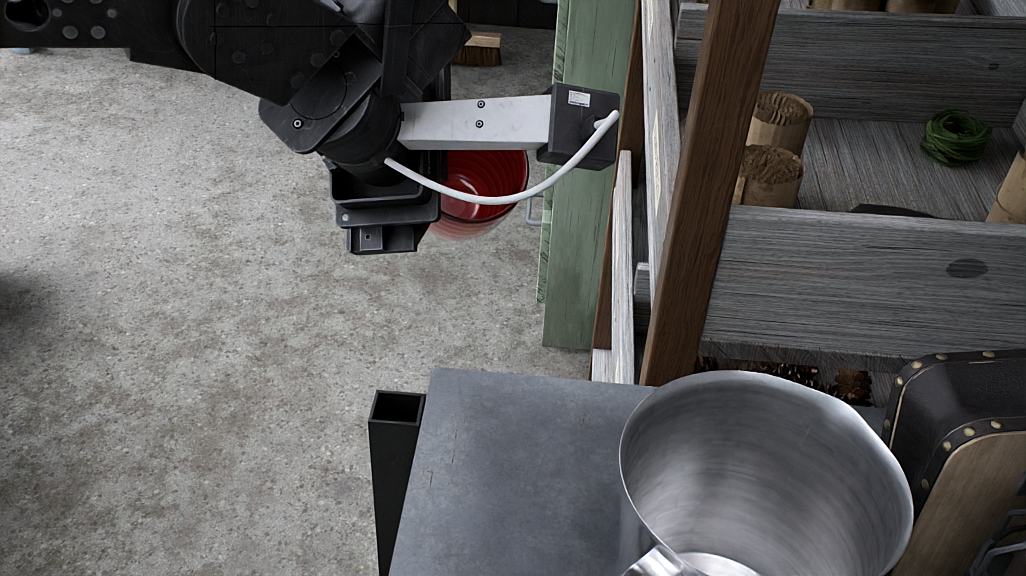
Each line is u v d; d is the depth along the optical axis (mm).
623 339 1245
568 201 1814
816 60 1078
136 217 2343
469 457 722
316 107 534
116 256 2230
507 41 3136
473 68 2990
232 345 2026
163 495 1737
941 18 1044
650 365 853
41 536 1671
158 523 1693
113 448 1813
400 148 591
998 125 1114
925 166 1051
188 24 456
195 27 459
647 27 1259
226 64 477
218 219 2352
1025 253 751
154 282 2167
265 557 1648
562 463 721
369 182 624
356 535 1685
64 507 1715
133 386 1930
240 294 2148
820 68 1083
